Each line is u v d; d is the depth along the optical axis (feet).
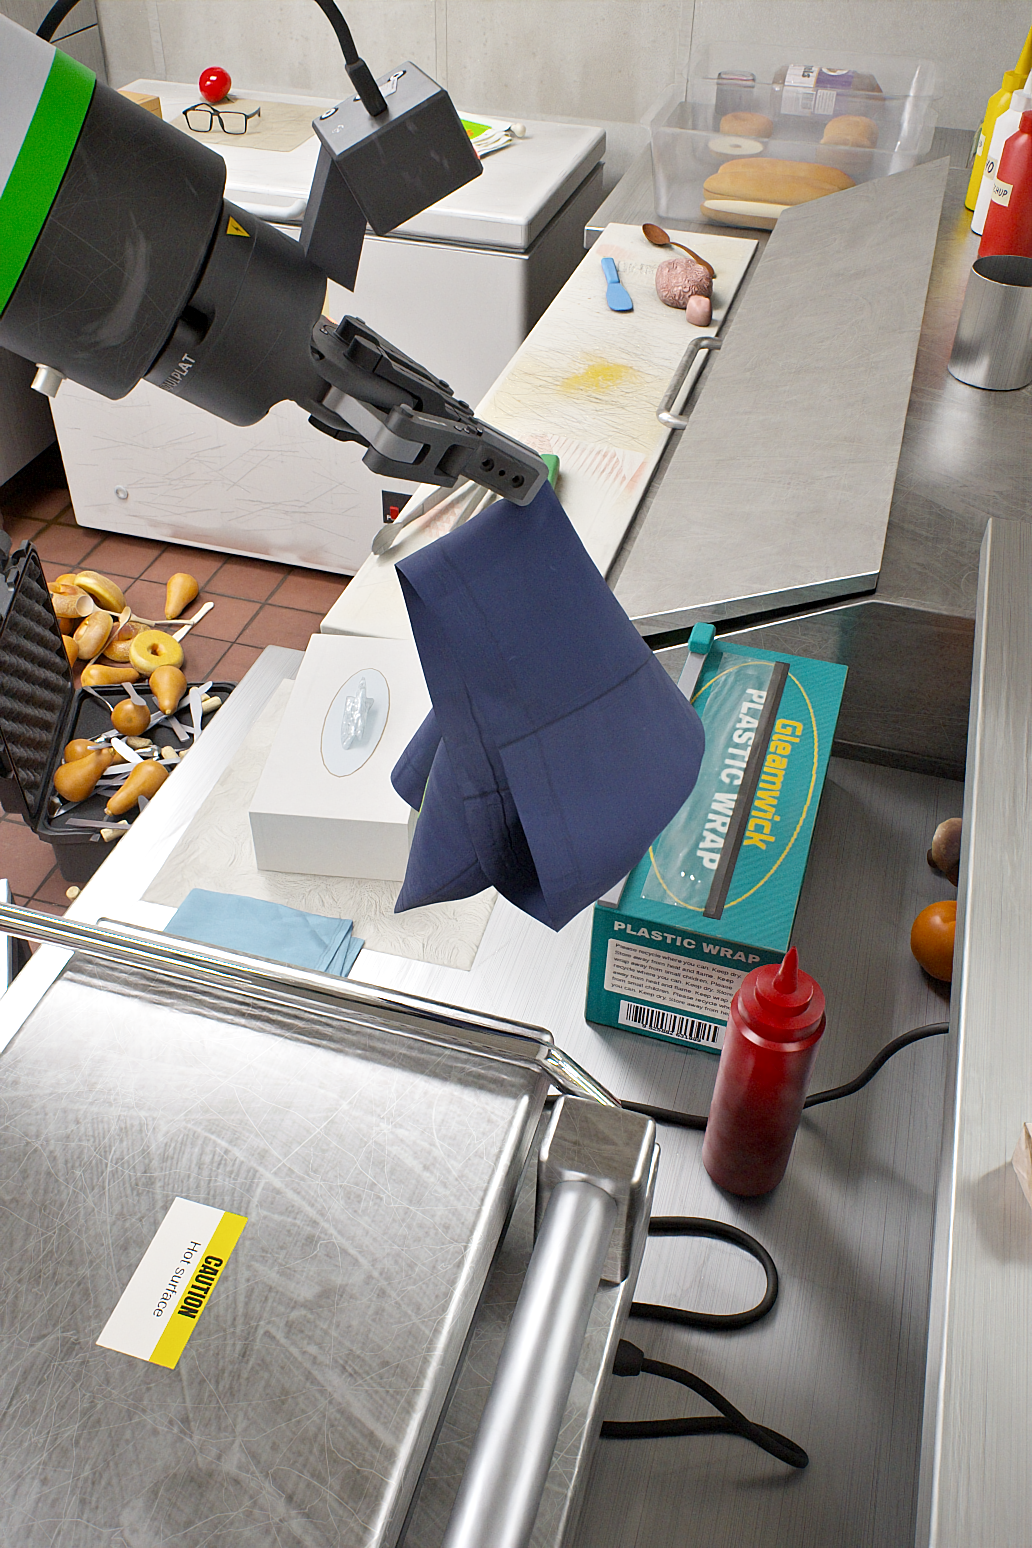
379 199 1.576
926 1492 1.659
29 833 7.875
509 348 8.306
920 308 4.991
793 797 3.169
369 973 3.247
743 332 5.545
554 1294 1.856
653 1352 2.551
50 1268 1.858
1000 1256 1.862
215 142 8.708
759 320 5.586
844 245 5.943
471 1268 1.879
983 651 2.959
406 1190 1.959
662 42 8.999
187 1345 1.779
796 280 5.815
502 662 2.046
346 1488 1.647
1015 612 3.076
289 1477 1.656
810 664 3.574
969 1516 1.605
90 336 1.544
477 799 2.214
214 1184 1.961
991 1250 1.868
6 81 1.411
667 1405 2.476
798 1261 2.698
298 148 8.665
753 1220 2.765
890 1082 3.033
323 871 3.479
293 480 9.418
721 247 6.864
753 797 3.165
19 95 1.416
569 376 5.671
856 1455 2.415
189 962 2.201
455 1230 1.912
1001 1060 2.116
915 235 5.676
